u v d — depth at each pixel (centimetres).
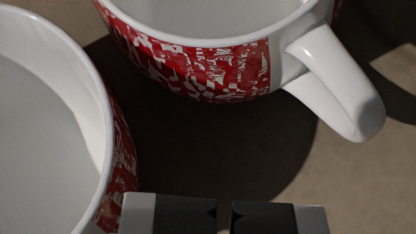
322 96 35.2
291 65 33.8
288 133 38.5
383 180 37.9
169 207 16.3
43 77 36.6
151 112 39.0
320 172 38.1
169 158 38.5
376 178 37.9
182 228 15.7
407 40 39.0
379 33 39.2
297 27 30.4
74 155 38.2
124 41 32.6
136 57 33.5
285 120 38.6
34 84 37.3
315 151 38.3
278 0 39.1
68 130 38.4
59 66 34.9
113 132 29.3
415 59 38.9
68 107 38.1
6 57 35.0
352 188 37.9
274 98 38.8
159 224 15.8
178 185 38.3
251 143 38.5
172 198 16.6
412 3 39.4
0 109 38.3
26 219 37.8
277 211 16.5
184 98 39.0
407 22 39.2
